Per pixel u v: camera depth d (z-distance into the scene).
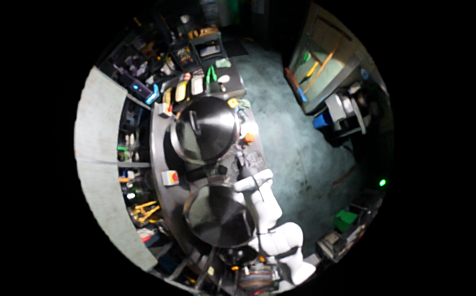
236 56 2.078
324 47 0.544
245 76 1.914
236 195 0.439
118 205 0.181
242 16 2.294
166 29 1.038
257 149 0.843
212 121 0.534
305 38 0.722
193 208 0.430
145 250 0.146
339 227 0.820
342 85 0.660
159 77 2.061
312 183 1.415
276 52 2.027
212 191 0.450
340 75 0.565
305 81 1.278
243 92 0.881
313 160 1.490
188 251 0.395
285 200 1.423
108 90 0.195
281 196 1.446
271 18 1.002
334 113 0.939
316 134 1.563
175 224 0.471
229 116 0.568
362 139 1.342
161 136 0.654
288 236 0.127
